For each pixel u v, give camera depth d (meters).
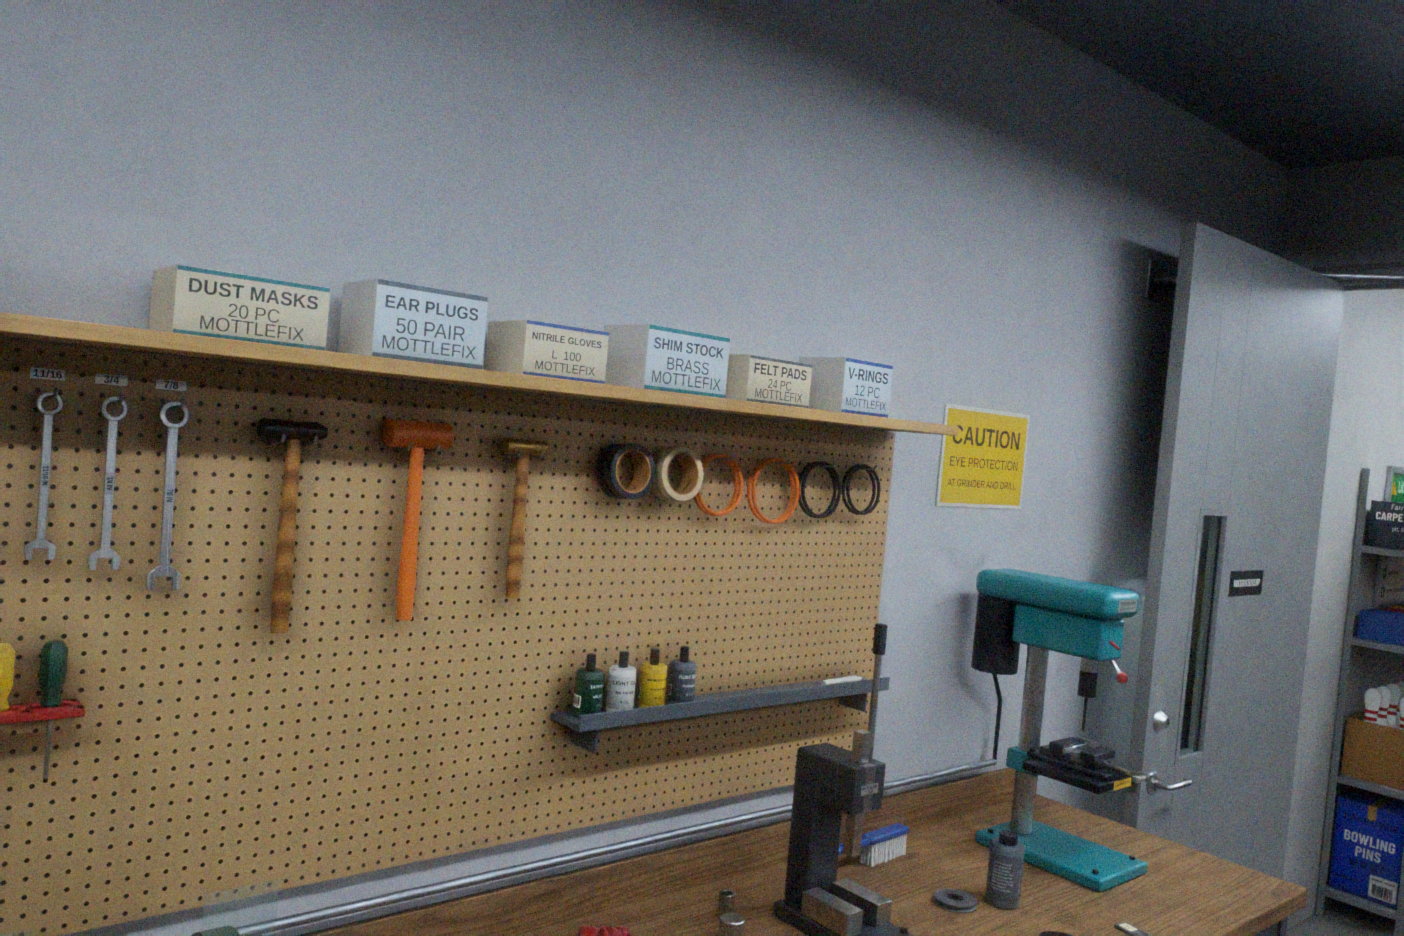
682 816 2.260
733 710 2.171
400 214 1.755
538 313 1.938
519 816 1.973
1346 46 2.812
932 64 2.593
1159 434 3.469
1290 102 3.259
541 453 1.895
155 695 1.552
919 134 2.582
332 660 1.719
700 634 2.225
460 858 1.923
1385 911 4.516
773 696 2.243
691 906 2.178
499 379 1.671
